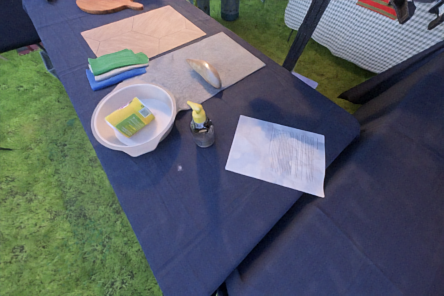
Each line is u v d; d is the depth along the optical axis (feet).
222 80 1.712
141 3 2.497
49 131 4.041
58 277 2.685
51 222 3.103
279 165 1.279
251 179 1.221
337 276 0.957
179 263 0.962
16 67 5.062
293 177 1.240
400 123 1.528
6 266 2.767
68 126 4.129
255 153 1.320
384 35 3.989
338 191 1.200
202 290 0.908
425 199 1.192
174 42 2.021
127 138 1.309
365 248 1.029
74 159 3.678
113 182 1.179
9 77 4.886
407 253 1.024
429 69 2.032
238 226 1.067
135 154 1.098
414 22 3.510
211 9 7.277
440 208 1.165
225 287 1.140
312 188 1.218
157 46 1.969
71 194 3.347
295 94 1.666
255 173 1.242
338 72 5.503
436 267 0.993
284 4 7.730
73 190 3.394
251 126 1.454
